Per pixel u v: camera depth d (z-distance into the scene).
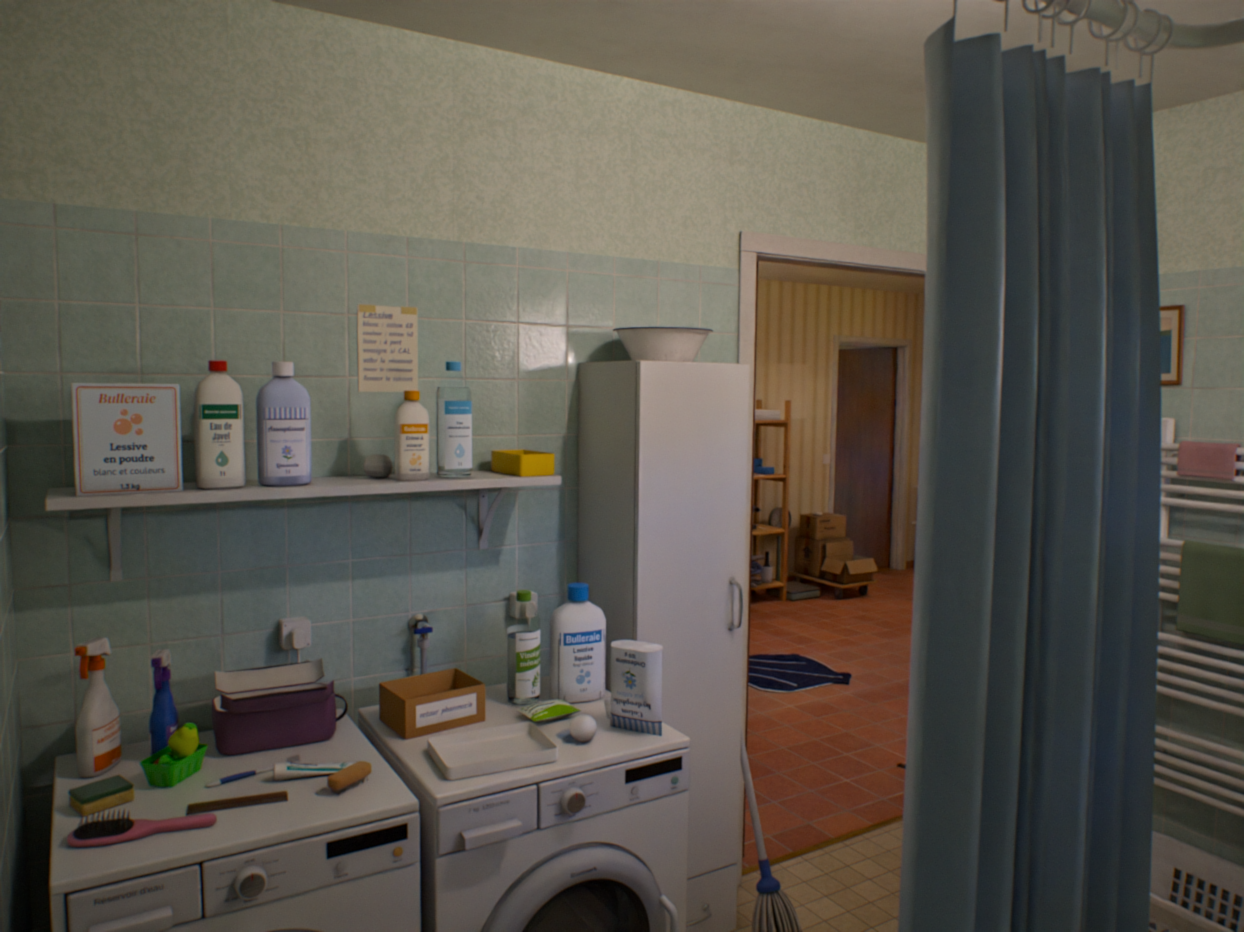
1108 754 0.999
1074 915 0.976
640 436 2.261
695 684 2.414
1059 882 0.980
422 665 2.302
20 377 1.848
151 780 1.746
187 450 2.022
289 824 1.606
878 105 2.752
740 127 2.749
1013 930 0.934
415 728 2.009
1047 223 0.882
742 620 2.481
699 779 2.448
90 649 1.769
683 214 2.667
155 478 1.825
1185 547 2.634
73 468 1.910
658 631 2.338
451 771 1.789
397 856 1.687
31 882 1.928
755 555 6.831
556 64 2.418
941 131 0.818
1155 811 2.836
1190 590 2.627
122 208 1.923
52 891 1.402
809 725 4.406
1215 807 2.682
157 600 2.014
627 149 2.552
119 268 1.925
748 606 3.060
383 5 2.062
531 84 2.386
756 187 2.799
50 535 1.898
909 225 3.160
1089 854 1.017
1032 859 0.938
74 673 1.941
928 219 0.846
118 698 1.989
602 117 2.502
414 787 1.831
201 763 1.823
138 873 1.464
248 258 2.056
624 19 2.130
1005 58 0.881
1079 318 0.945
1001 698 0.907
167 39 1.941
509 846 1.818
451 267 2.306
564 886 1.841
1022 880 0.924
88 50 1.868
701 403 2.351
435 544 2.343
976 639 0.863
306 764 1.805
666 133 2.614
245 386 2.075
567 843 1.888
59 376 1.883
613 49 2.321
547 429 2.485
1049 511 0.916
